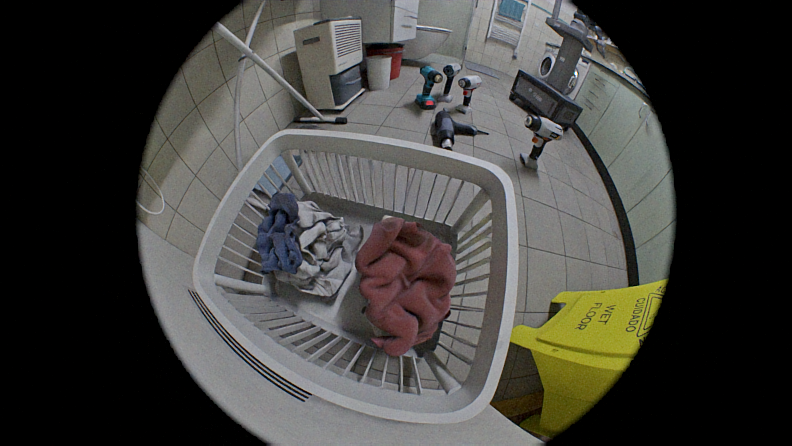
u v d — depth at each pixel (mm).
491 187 265
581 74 669
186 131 180
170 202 178
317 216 314
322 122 707
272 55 379
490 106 915
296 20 334
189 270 200
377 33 564
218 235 186
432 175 561
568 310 257
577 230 491
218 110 286
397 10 449
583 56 507
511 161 639
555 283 390
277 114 607
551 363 164
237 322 124
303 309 333
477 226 301
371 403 98
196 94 151
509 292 162
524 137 766
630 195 420
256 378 97
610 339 76
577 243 462
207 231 165
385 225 233
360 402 97
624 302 108
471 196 529
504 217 218
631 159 382
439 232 447
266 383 101
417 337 227
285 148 307
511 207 219
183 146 189
